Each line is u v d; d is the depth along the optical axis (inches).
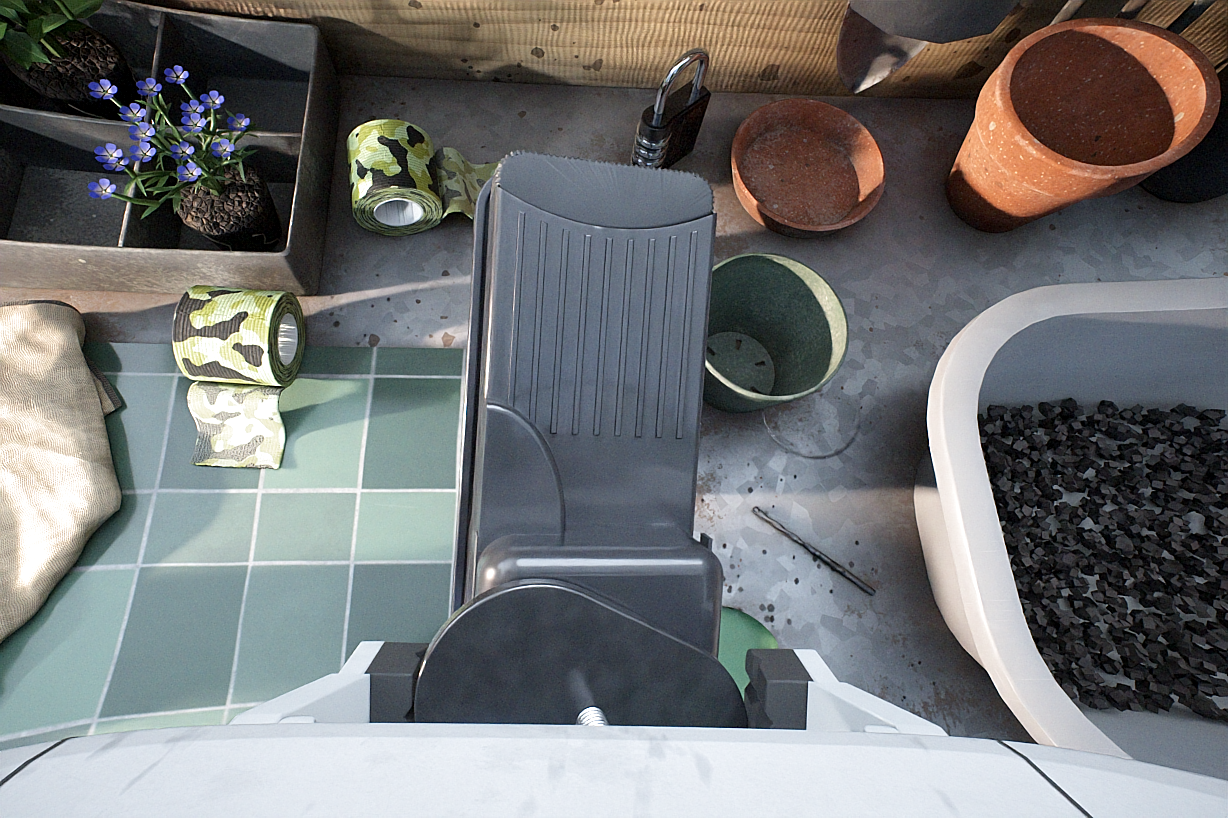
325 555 15.85
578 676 5.68
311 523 16.05
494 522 6.18
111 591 15.32
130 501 15.93
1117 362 16.38
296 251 16.38
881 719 4.94
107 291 17.66
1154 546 16.41
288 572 15.68
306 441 16.65
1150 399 18.14
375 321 17.93
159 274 16.72
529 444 6.21
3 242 15.57
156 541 15.70
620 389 6.78
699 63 17.21
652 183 6.89
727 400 16.05
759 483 17.31
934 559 16.20
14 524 15.24
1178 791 4.05
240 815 3.43
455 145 19.83
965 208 19.67
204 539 15.78
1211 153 19.22
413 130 17.60
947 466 13.30
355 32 18.97
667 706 5.87
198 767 3.77
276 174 18.46
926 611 16.62
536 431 6.24
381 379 17.28
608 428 6.81
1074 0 17.58
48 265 16.37
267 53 18.90
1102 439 17.41
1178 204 20.88
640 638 5.78
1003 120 16.68
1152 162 16.37
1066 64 18.31
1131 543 16.48
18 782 3.84
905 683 16.07
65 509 15.21
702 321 6.96
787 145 20.45
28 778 3.86
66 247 15.65
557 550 5.88
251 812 3.45
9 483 15.36
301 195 16.70
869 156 19.89
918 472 17.29
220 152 14.39
